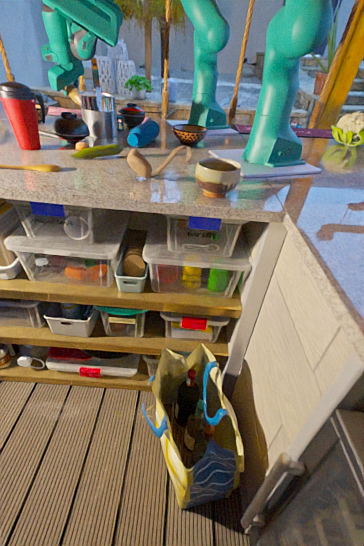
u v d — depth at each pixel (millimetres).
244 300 957
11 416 1204
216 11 1184
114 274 956
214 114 1421
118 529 953
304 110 3841
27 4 3794
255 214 725
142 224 1352
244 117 3777
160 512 989
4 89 878
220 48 1226
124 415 1225
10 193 735
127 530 952
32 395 1276
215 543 952
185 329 1105
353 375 458
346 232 646
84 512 980
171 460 882
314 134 1493
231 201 753
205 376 972
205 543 941
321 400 544
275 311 816
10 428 1168
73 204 741
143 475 1065
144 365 1367
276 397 761
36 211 830
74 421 1197
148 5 4102
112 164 936
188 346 1139
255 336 987
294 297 697
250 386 1000
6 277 1006
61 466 1076
